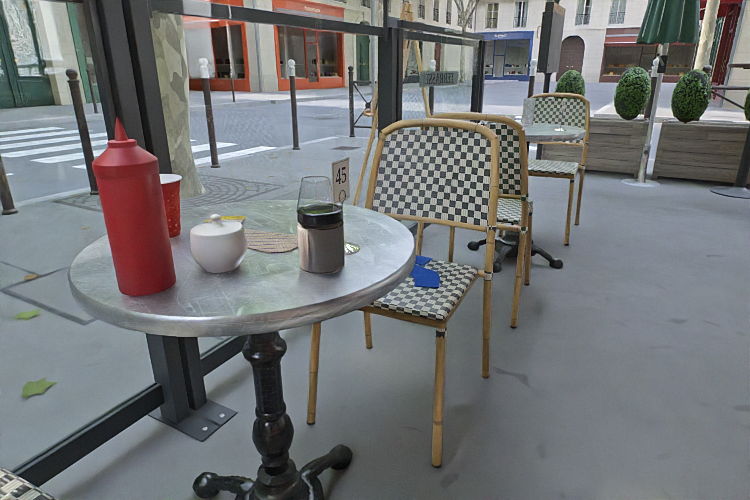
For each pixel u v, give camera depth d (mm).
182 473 1324
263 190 4402
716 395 1634
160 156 1286
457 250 2945
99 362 1826
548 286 2458
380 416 1542
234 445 1423
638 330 2043
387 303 1290
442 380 1276
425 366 1800
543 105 3304
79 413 1554
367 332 1871
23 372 1765
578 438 1447
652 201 4022
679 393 1645
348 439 1446
